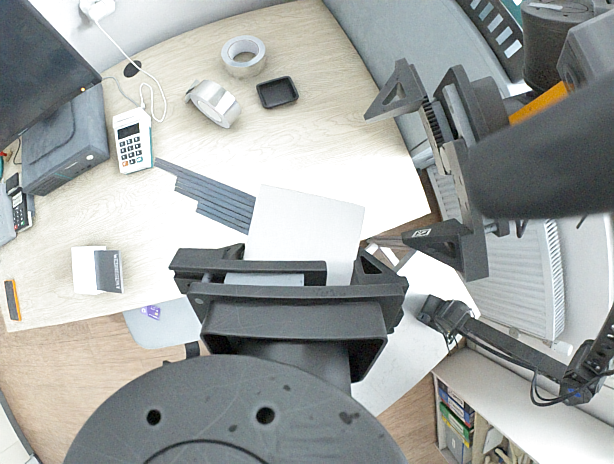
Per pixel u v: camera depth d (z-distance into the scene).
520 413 0.466
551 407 0.371
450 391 0.890
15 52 0.247
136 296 0.550
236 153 0.562
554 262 0.454
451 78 0.105
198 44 0.603
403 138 0.540
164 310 0.818
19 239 0.599
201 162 0.567
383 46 0.456
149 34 0.594
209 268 0.124
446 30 0.271
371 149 0.539
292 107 0.563
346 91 0.557
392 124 0.540
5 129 0.380
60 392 1.279
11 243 0.602
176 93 0.591
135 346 1.273
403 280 0.128
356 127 0.547
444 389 0.953
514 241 0.628
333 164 0.543
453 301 0.522
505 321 0.699
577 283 0.393
